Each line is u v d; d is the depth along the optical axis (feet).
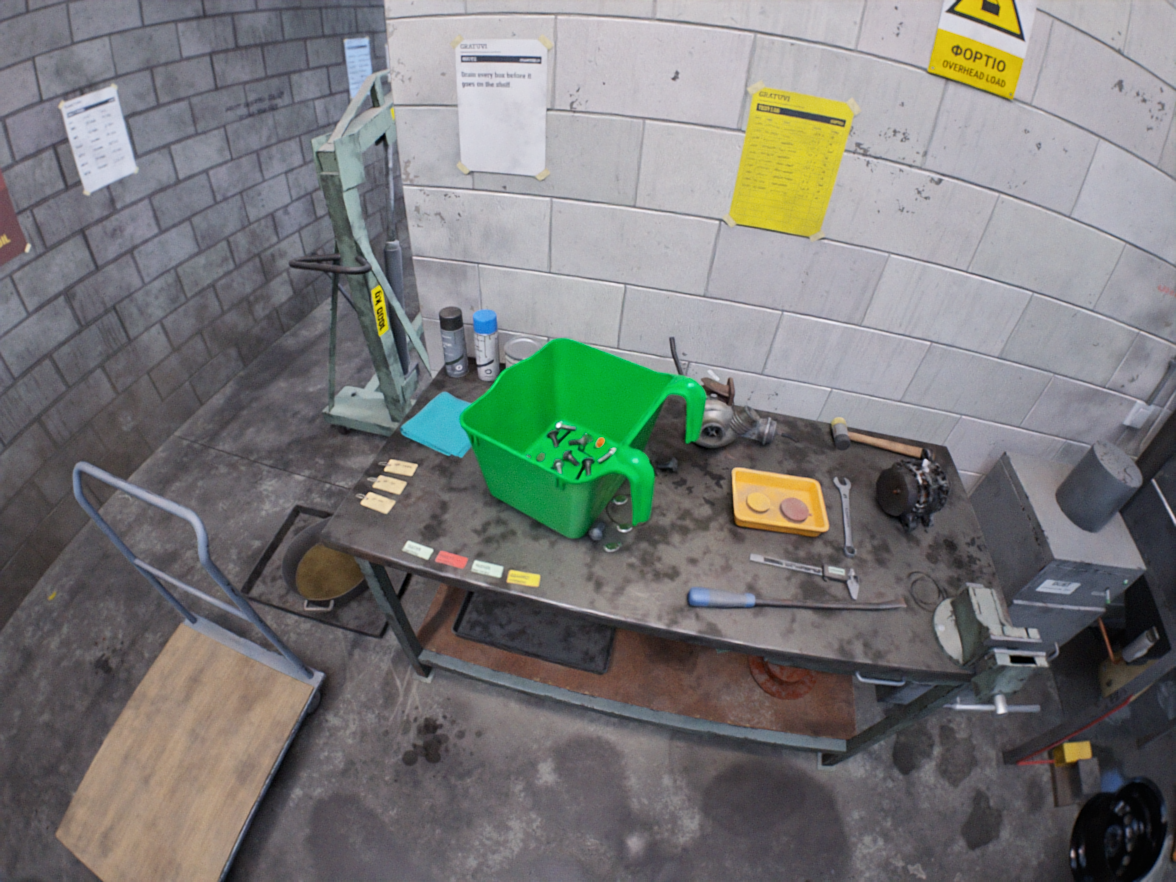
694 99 3.039
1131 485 2.753
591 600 2.954
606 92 3.141
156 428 7.418
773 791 4.311
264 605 5.628
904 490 3.266
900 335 3.712
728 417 3.814
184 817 3.187
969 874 3.282
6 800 2.824
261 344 9.702
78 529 5.991
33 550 5.166
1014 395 3.709
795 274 3.636
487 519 3.385
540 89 3.209
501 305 4.472
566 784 4.398
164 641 5.039
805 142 3.018
